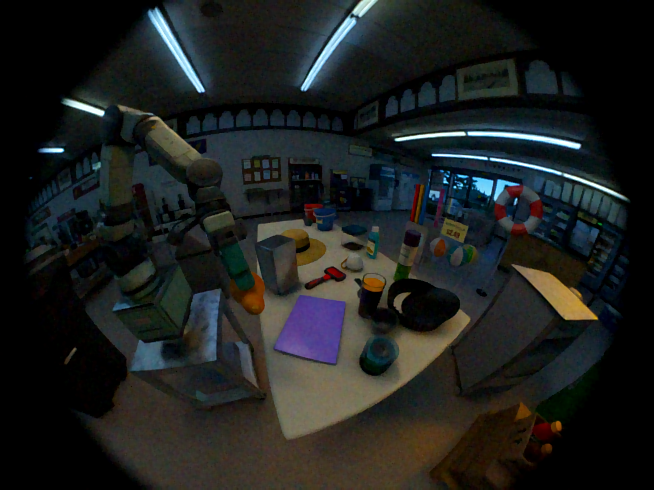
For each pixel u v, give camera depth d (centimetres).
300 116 363.1
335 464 33.0
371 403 23.0
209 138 292.7
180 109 197.4
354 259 68.0
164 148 15.3
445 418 45.2
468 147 294.7
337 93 276.0
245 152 357.7
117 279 20.4
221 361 38.8
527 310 32.7
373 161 528.7
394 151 540.2
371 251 79.6
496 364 39.1
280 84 223.1
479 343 58.4
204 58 85.1
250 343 93.0
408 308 46.7
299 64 160.7
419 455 30.2
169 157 16.3
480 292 144.1
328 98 304.1
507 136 131.2
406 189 565.0
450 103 141.3
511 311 42.5
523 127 87.3
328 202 430.0
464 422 38.0
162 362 28.0
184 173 19.5
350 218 449.2
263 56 124.5
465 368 60.7
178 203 314.5
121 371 35.3
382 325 42.7
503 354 37.7
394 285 55.2
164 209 298.2
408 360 31.5
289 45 108.6
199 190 19.8
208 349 38.5
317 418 20.3
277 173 423.9
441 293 46.1
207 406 45.8
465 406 46.9
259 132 345.0
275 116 337.4
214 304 58.0
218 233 20.0
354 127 399.4
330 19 61.6
